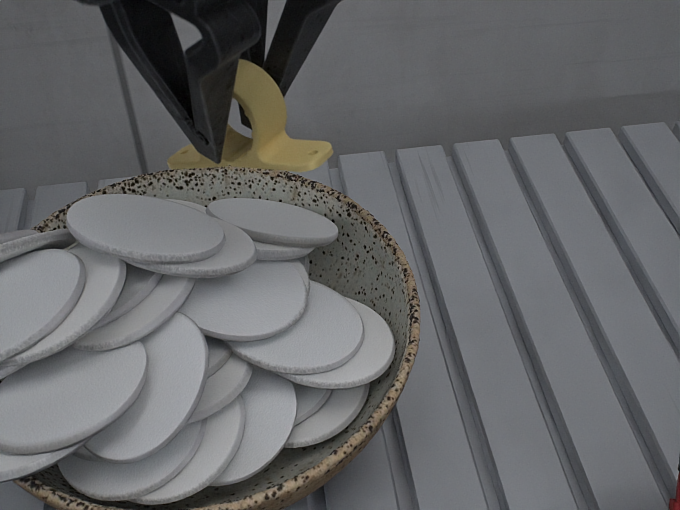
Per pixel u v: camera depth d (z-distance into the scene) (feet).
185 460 1.155
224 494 1.271
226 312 1.216
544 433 1.451
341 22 2.534
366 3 2.501
